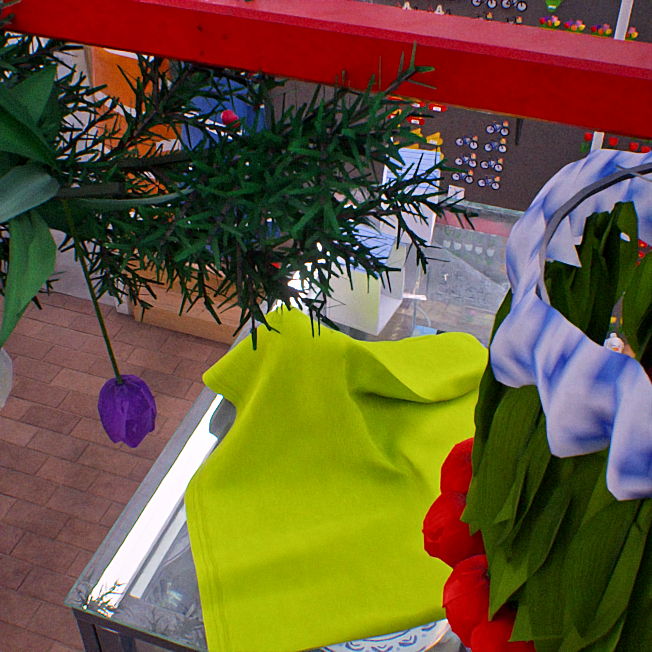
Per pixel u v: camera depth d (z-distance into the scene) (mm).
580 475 529
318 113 525
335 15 539
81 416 3535
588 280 658
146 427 700
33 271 561
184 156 646
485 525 640
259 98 580
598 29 2565
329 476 971
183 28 564
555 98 511
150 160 660
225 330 3805
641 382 457
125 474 3317
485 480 623
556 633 602
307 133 572
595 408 487
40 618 2877
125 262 585
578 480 531
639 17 2517
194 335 3889
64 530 3129
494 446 607
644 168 663
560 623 595
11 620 2871
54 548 3074
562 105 512
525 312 541
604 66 493
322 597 864
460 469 748
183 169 697
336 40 534
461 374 1033
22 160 619
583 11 2558
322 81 554
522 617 618
